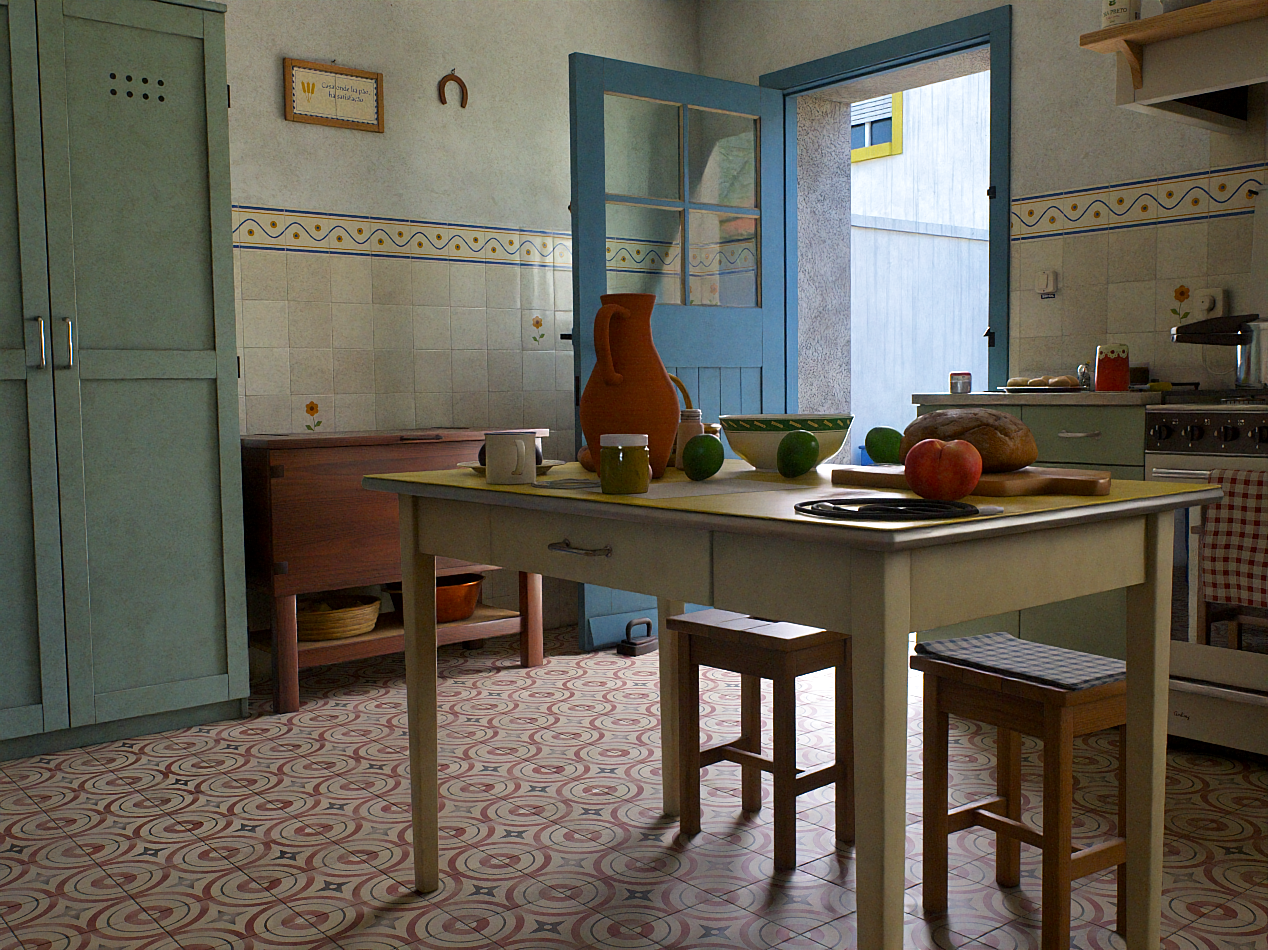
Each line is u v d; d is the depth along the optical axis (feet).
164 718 10.855
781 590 4.874
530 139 14.727
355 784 9.337
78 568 10.236
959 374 11.382
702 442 6.212
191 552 10.856
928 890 6.940
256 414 12.716
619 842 8.066
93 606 10.351
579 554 5.673
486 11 14.257
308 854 7.931
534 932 6.749
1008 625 11.041
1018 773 7.238
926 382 22.944
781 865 7.586
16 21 9.749
